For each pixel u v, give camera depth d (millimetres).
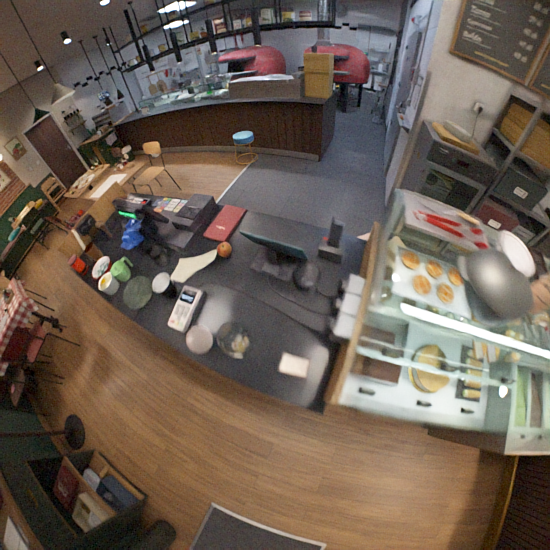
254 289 823
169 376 1491
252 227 985
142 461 1088
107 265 913
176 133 3096
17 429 736
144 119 2913
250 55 3169
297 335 722
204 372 1509
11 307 1066
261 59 3344
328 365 660
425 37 830
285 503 945
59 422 1155
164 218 864
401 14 1944
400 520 741
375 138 3275
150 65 2066
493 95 749
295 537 773
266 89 2160
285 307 777
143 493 920
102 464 964
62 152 2966
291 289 812
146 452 1135
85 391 1370
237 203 2437
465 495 711
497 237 462
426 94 1067
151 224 910
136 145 3601
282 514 894
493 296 292
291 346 704
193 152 3355
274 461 1135
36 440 824
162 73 4312
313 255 882
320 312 758
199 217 931
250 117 2511
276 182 2595
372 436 1164
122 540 543
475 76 728
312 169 2712
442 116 1145
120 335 1684
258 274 855
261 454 1168
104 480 818
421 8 820
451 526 591
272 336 726
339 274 829
